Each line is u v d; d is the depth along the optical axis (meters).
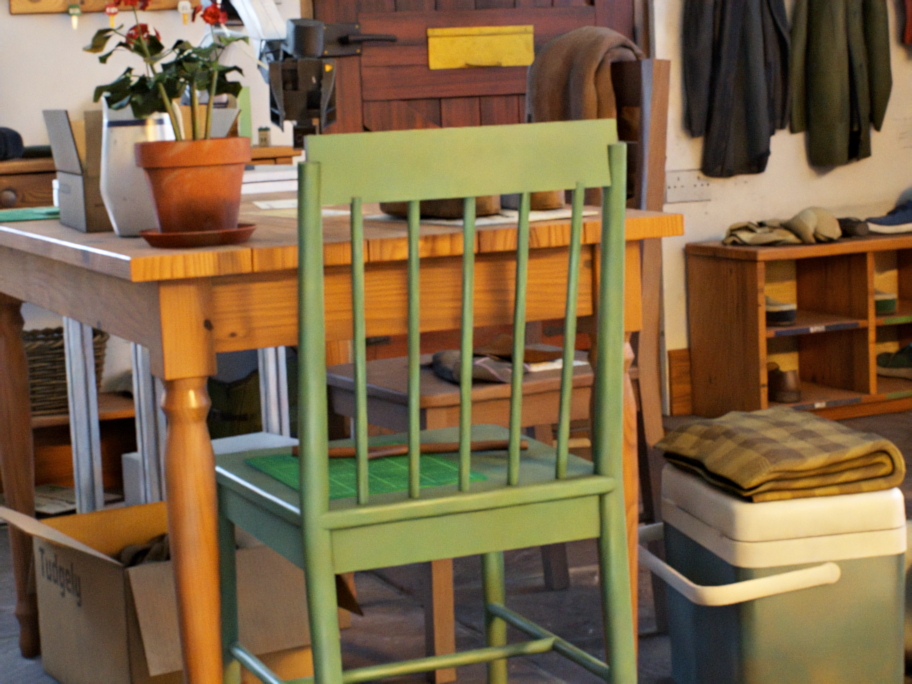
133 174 2.529
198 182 2.349
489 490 2.334
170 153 2.334
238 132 4.603
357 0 5.030
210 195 2.358
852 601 2.767
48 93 4.685
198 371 2.339
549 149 2.263
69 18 4.688
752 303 5.126
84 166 2.921
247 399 4.304
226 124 2.764
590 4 5.298
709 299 5.319
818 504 2.742
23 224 2.946
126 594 2.904
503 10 5.171
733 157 5.393
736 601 2.717
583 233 2.481
